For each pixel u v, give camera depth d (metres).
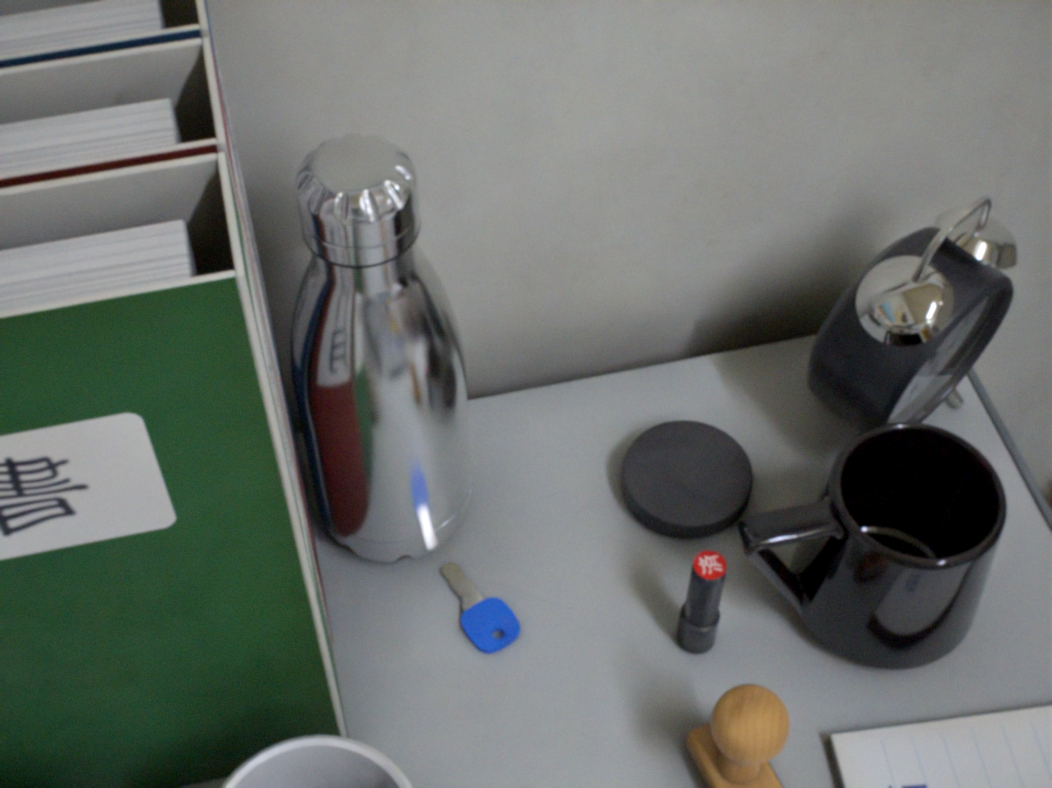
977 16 0.655
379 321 0.564
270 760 0.538
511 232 0.694
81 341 0.398
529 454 0.731
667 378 0.761
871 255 0.772
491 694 0.651
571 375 0.792
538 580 0.687
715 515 0.691
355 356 0.573
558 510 0.711
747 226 0.730
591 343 0.774
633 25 0.613
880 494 0.676
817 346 0.672
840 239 0.756
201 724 0.584
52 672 0.527
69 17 0.474
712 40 0.630
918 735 0.629
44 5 0.491
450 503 0.666
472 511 0.710
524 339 0.759
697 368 0.765
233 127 0.606
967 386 0.757
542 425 0.742
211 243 0.447
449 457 0.639
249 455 0.455
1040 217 0.780
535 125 0.644
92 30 0.470
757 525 0.605
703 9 0.615
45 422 0.421
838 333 0.662
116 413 0.425
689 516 0.690
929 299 0.628
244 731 0.597
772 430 0.740
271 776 0.547
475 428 0.741
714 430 0.721
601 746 0.635
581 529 0.704
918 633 0.623
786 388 0.756
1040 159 0.743
